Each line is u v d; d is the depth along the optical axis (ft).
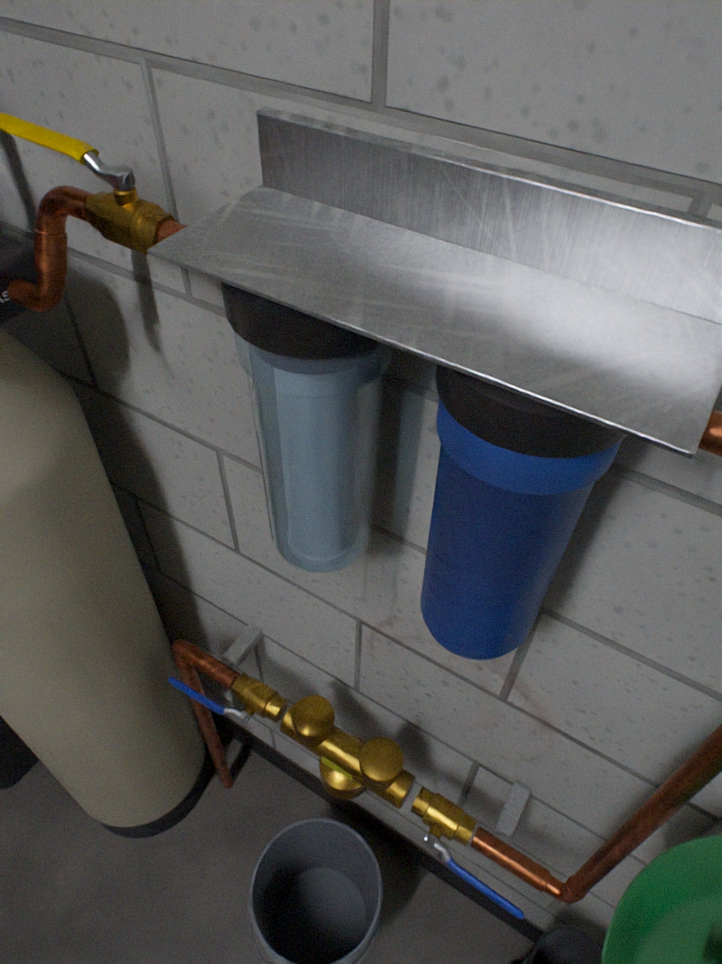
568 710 2.404
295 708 3.010
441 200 1.377
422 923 4.349
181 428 2.640
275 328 1.298
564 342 1.179
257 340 1.343
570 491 1.250
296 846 4.141
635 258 1.240
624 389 1.091
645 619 1.895
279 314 1.273
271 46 1.419
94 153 1.563
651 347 1.174
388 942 4.275
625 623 1.951
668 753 2.238
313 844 4.205
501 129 1.271
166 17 1.513
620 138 1.172
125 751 3.658
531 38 1.150
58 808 4.782
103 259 2.218
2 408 2.179
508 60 1.190
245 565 3.116
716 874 1.901
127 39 1.609
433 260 1.369
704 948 1.882
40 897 4.404
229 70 1.511
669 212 1.175
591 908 3.452
